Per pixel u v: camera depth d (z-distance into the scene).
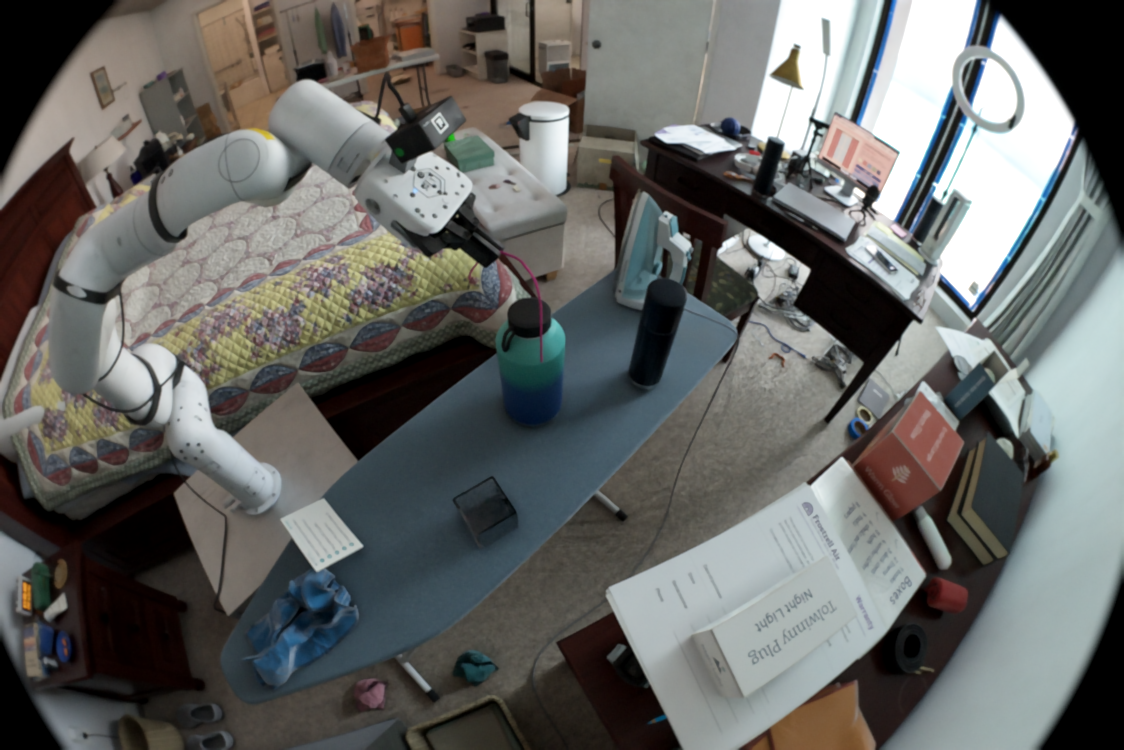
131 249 0.304
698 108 2.506
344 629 0.637
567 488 0.798
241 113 4.966
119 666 0.701
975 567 0.557
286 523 0.693
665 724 0.482
